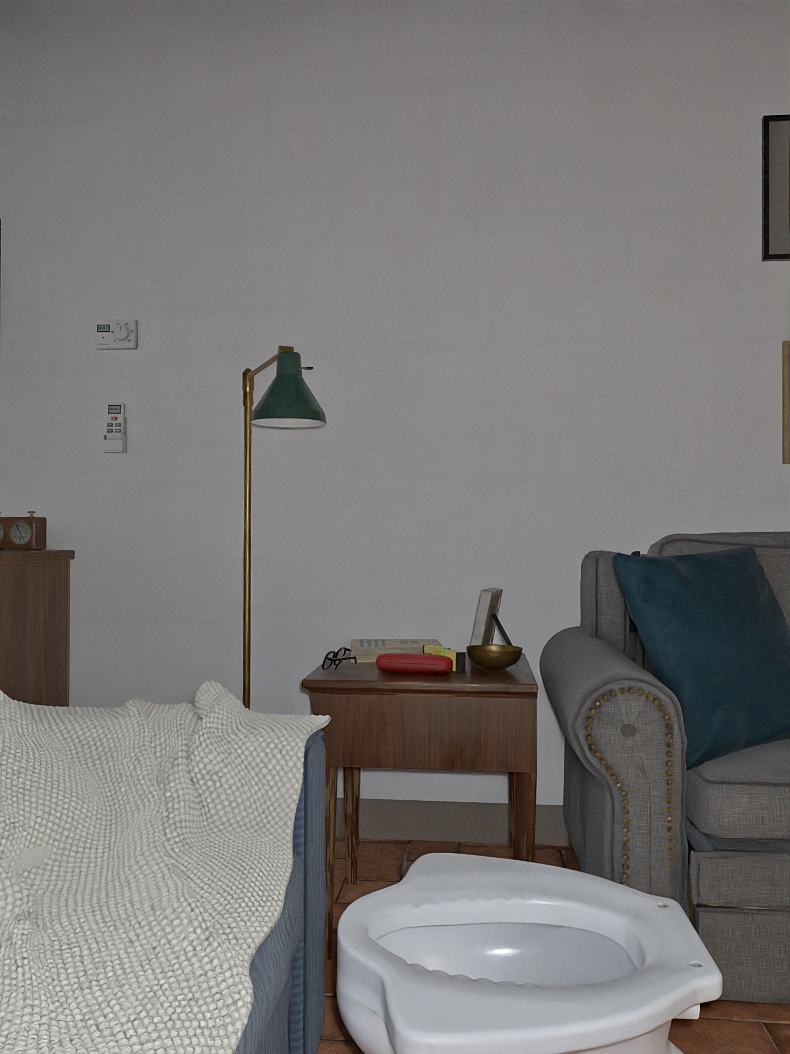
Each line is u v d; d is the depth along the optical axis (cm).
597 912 113.5
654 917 109.1
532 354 240.9
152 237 252.3
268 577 247.9
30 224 256.1
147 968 79.9
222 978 79.9
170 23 252.4
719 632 172.1
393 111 245.5
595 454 238.9
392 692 171.7
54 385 254.9
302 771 120.7
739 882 153.2
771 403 234.4
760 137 235.3
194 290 250.9
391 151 245.5
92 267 254.1
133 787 114.5
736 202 235.8
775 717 170.9
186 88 251.7
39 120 256.2
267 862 107.7
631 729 156.6
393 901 113.8
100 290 253.8
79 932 85.0
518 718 169.7
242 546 248.7
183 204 251.5
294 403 192.1
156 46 252.7
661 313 237.5
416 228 244.5
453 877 121.1
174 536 250.8
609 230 239.1
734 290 235.6
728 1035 148.1
